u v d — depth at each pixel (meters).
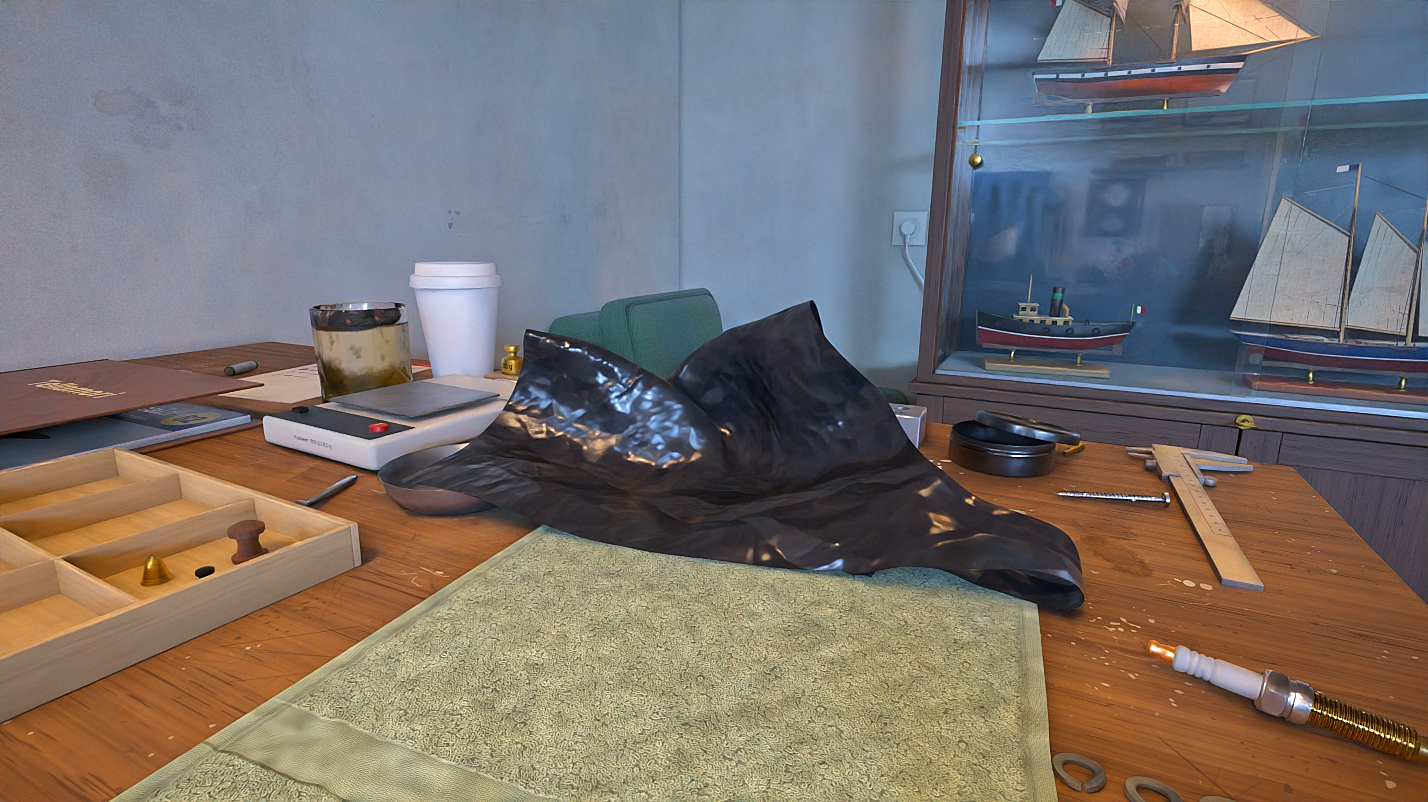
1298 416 1.157
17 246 0.766
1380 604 0.308
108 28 0.815
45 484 0.410
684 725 0.221
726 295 2.032
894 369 1.851
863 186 1.795
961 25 1.271
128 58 0.835
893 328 1.831
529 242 1.491
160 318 0.895
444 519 0.389
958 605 0.295
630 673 0.247
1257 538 0.375
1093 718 0.233
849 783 0.198
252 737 0.214
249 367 0.790
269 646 0.268
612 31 1.667
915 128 1.711
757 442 0.460
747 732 0.218
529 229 1.487
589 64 1.604
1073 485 0.453
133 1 0.834
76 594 0.290
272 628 0.281
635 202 1.834
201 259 0.930
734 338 0.436
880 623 0.281
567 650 0.260
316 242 1.069
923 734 0.218
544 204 1.520
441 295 0.680
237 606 0.286
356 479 0.447
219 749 0.209
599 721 0.222
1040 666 0.253
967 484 0.453
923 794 0.195
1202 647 0.274
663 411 0.451
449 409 0.536
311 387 0.714
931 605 0.295
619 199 1.768
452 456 0.422
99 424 0.541
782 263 1.935
